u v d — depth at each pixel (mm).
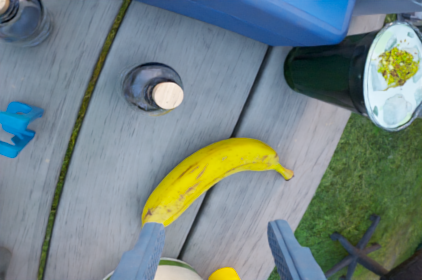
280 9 172
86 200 248
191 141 274
